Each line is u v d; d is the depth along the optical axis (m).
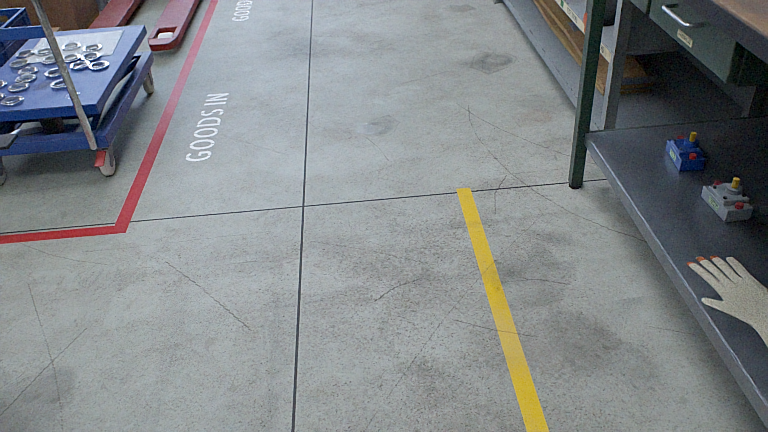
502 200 2.364
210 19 4.101
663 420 1.593
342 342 1.858
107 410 1.717
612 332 1.828
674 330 1.821
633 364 1.734
